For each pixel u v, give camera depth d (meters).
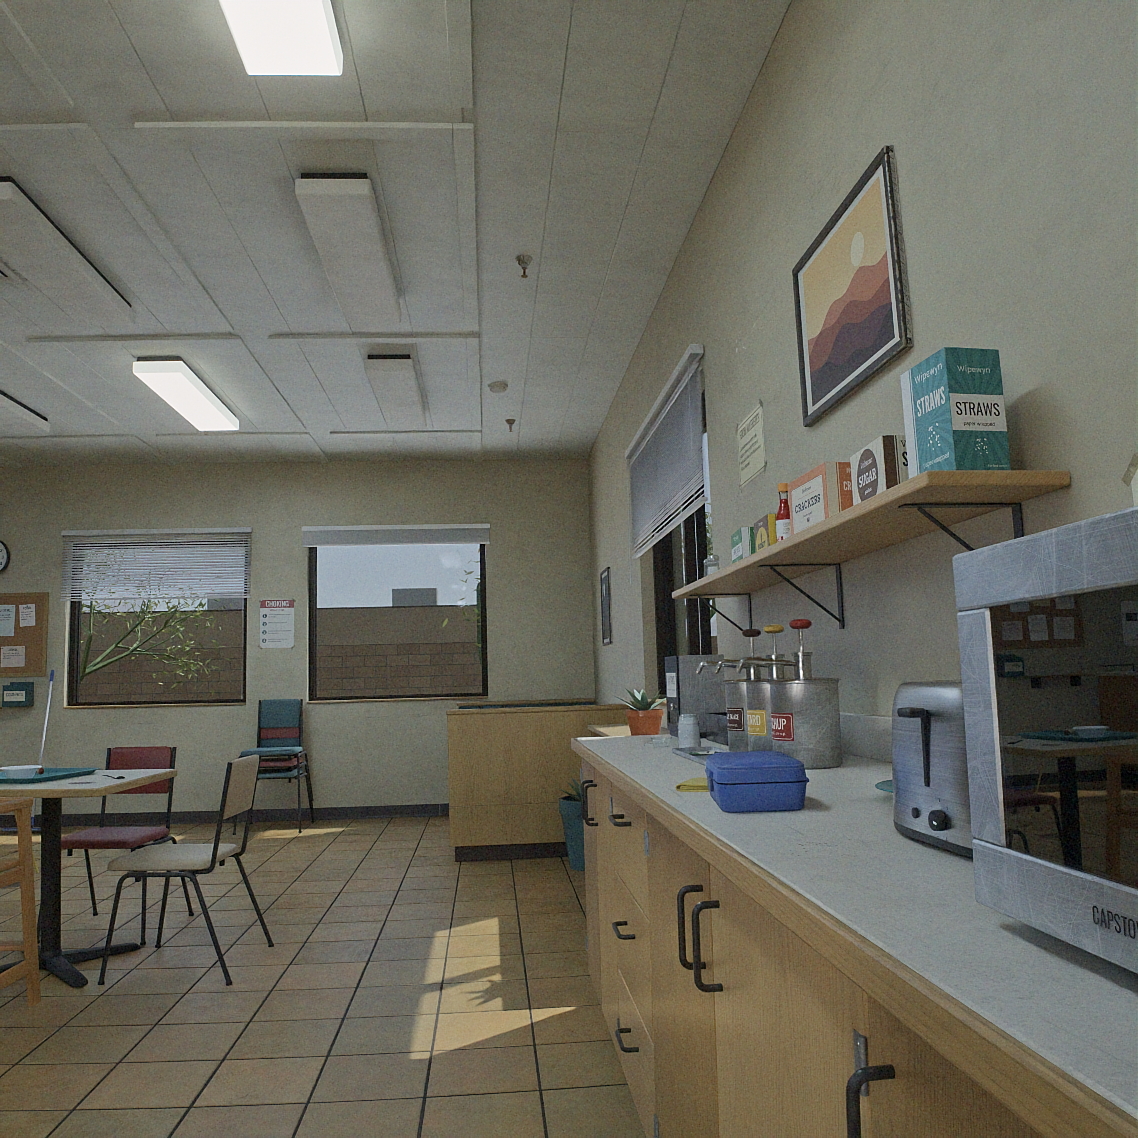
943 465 1.425
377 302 4.245
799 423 2.551
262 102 2.869
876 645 2.067
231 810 3.503
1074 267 1.323
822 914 0.769
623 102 2.947
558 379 5.756
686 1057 1.472
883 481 1.621
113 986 3.243
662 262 4.143
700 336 3.694
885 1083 0.710
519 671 7.607
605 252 4.029
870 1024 0.741
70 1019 2.909
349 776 7.375
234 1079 2.456
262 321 4.660
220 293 4.298
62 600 7.292
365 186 3.288
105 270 3.993
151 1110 2.262
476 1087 2.396
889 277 1.923
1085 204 1.290
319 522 7.608
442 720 7.500
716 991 1.232
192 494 7.539
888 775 1.735
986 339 1.575
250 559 7.517
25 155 3.073
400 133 3.044
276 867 5.420
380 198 3.503
